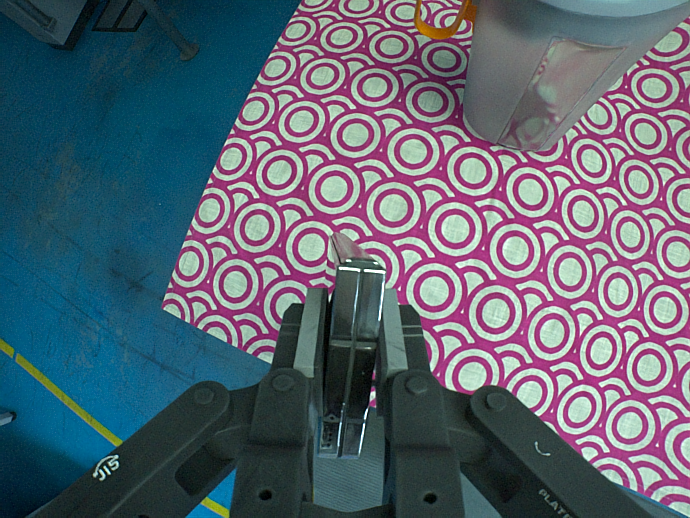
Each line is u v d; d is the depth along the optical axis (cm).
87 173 141.5
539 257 33.7
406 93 38.6
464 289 34.7
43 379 131.9
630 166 32.8
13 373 136.3
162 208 129.5
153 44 146.4
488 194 35.5
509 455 6.4
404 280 35.9
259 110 41.6
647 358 29.7
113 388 123.6
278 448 6.3
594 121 34.2
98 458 121.1
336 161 38.9
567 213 33.7
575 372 31.3
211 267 39.8
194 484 7.5
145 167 134.2
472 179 36.0
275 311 37.8
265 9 136.2
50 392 130.2
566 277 32.9
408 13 40.3
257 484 5.5
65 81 157.6
